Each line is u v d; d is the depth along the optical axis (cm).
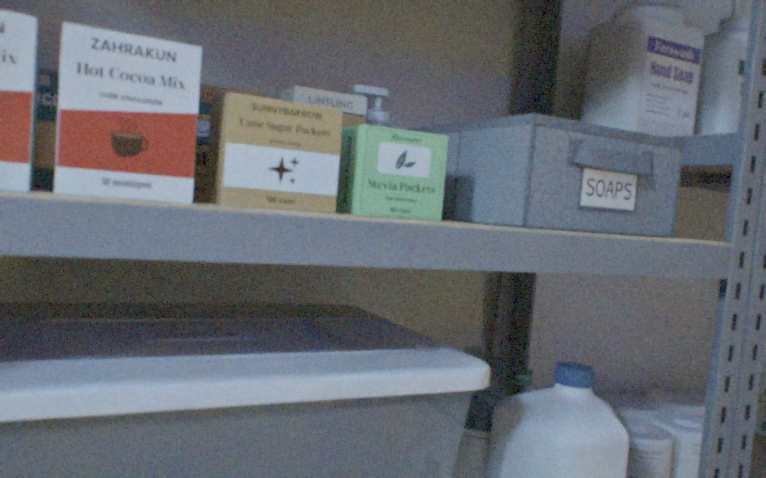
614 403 121.0
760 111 76.6
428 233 58.3
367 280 107.2
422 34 107.5
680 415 116.8
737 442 80.4
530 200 68.4
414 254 57.8
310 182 61.2
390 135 65.3
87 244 46.0
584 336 129.7
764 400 141.9
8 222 43.7
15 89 49.9
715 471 79.0
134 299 91.3
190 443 96.7
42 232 44.6
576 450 71.9
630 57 104.4
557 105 121.3
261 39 95.8
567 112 122.5
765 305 80.4
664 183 77.9
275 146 59.4
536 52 115.0
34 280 85.5
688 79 108.4
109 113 53.0
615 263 68.8
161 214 48.0
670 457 103.7
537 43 114.9
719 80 114.7
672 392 132.7
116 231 46.7
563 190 70.4
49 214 44.7
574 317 128.1
